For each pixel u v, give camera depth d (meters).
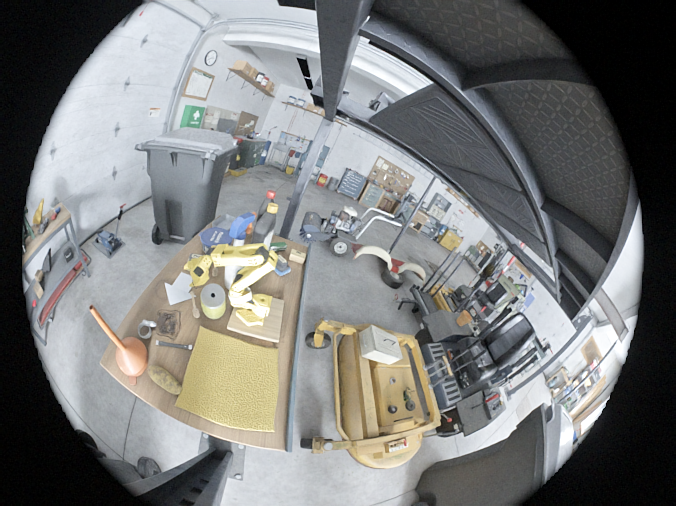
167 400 0.190
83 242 0.569
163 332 0.307
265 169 5.196
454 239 7.359
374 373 1.110
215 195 1.538
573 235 0.309
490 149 0.398
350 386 1.028
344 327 1.207
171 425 0.401
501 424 0.916
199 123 1.998
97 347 0.327
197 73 1.260
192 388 0.251
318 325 1.192
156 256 1.224
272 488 0.360
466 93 0.259
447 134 0.550
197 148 0.976
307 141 5.564
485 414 0.605
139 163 1.224
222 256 0.362
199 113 1.842
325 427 0.851
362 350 1.068
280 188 4.202
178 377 0.252
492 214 1.296
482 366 0.918
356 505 0.327
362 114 1.042
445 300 2.590
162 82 0.800
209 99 1.972
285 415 0.312
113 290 0.696
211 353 0.348
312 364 1.248
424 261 4.481
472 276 6.239
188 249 0.568
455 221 7.381
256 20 0.763
